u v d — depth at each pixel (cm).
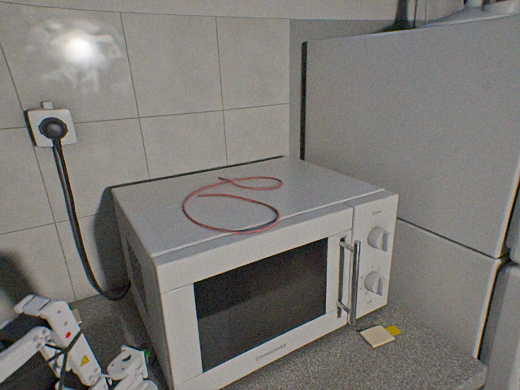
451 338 72.3
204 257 48.9
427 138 67.1
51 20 65.9
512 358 63.0
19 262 74.9
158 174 83.8
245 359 59.1
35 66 66.6
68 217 76.9
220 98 86.0
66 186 69.6
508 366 63.9
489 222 60.7
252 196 67.5
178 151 84.5
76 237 78.9
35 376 62.4
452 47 60.0
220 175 80.7
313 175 78.6
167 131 81.8
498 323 63.4
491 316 65.5
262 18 85.5
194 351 53.1
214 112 86.2
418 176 70.4
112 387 50.8
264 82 90.7
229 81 85.9
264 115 93.6
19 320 40.7
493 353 65.6
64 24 66.9
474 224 63.0
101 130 75.0
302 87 98.0
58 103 69.9
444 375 61.4
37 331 39.3
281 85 93.5
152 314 58.3
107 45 71.1
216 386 57.5
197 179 78.4
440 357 64.9
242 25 83.6
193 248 49.8
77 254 80.2
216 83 84.4
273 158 99.2
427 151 67.6
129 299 83.0
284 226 55.3
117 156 78.1
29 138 69.3
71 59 68.9
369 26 103.5
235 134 90.9
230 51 83.9
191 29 78.1
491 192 59.4
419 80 66.2
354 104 80.9
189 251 49.0
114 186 79.6
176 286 48.0
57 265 78.8
